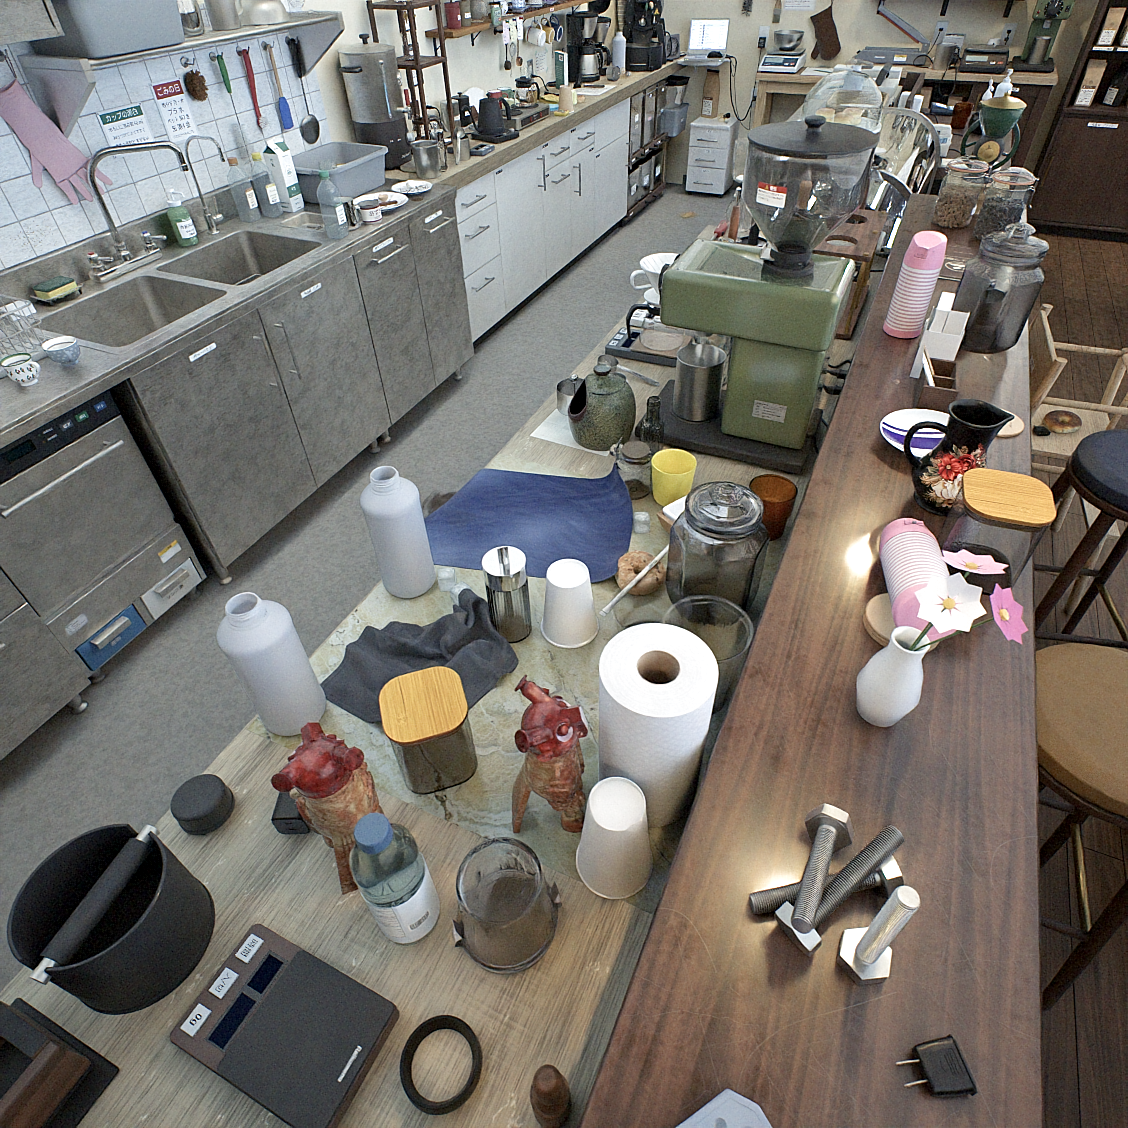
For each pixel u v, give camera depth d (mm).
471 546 1228
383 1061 686
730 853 666
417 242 2761
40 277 2093
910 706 725
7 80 1909
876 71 3403
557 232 4050
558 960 748
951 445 961
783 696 795
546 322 3897
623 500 1288
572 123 3821
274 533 2631
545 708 740
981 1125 516
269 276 2203
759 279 1187
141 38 1940
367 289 2575
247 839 853
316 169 2617
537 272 3961
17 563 1785
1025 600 894
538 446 1453
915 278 1343
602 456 1422
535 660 1043
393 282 2696
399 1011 717
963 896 633
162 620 2320
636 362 1707
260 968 727
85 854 741
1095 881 1649
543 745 727
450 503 1319
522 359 3588
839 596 906
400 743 802
